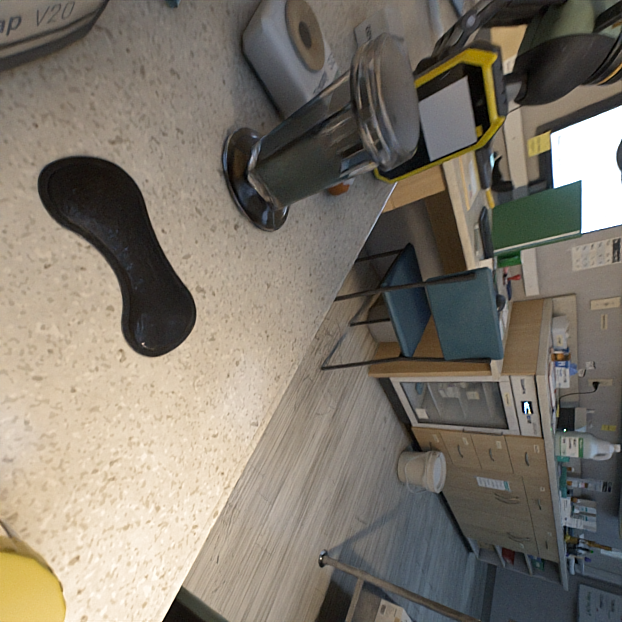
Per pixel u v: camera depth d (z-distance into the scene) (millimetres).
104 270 161
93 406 158
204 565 1338
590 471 2930
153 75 179
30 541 140
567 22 297
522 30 1178
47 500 145
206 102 204
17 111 137
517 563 3916
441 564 3466
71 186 147
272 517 1623
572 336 2084
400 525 2715
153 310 173
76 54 152
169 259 186
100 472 160
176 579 190
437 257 2119
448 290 1240
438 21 476
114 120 164
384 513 2504
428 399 2303
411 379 2217
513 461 2360
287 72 222
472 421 2268
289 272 260
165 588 185
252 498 1527
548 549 3095
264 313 240
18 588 82
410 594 1576
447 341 1378
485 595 4859
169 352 186
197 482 200
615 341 2012
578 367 2247
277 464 1648
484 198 1506
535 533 2982
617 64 316
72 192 147
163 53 183
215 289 209
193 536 198
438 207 1877
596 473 2915
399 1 406
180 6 191
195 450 199
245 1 226
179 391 191
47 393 145
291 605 1729
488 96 268
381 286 1415
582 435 2071
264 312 240
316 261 286
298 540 1768
